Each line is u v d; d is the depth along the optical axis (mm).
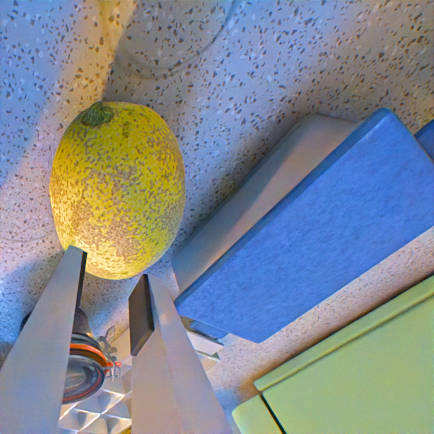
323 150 218
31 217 232
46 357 70
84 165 150
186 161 214
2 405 58
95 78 176
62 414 390
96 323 322
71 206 163
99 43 165
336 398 351
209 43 170
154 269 279
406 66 187
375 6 166
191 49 171
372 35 175
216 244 267
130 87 181
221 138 206
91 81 177
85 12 156
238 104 193
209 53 173
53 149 200
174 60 174
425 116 209
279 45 174
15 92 177
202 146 208
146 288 114
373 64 185
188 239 260
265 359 406
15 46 163
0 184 212
